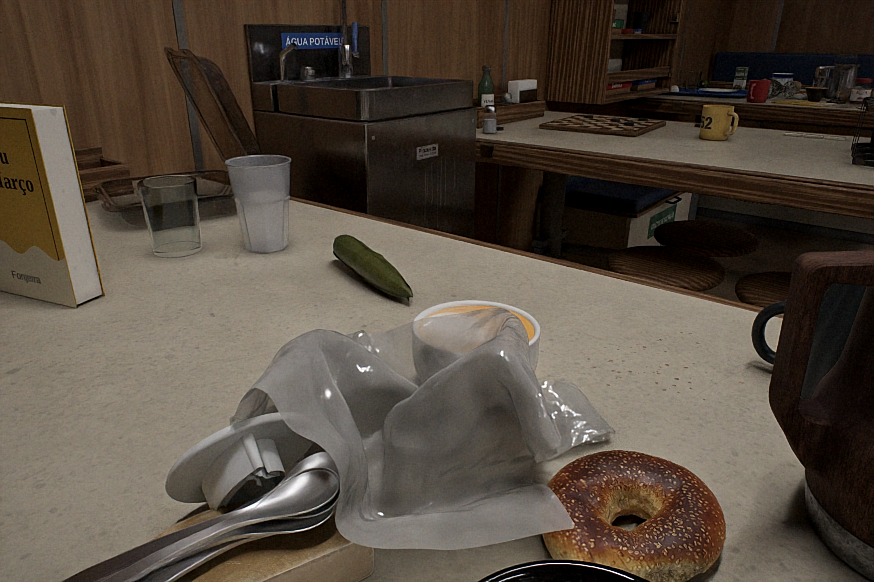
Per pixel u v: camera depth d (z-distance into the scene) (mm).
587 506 356
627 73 2409
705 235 1935
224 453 345
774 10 3582
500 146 1690
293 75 1483
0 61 1041
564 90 2360
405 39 1763
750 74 3711
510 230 2469
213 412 488
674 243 1893
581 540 336
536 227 2616
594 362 564
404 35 1756
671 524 340
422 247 865
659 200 2526
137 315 656
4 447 447
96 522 379
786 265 3001
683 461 433
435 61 1884
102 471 423
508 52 2166
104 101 1183
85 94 1155
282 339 605
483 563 350
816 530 368
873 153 1513
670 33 2701
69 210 648
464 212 1559
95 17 1137
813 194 1261
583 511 352
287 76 1430
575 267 793
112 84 1187
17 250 676
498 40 2104
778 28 3593
